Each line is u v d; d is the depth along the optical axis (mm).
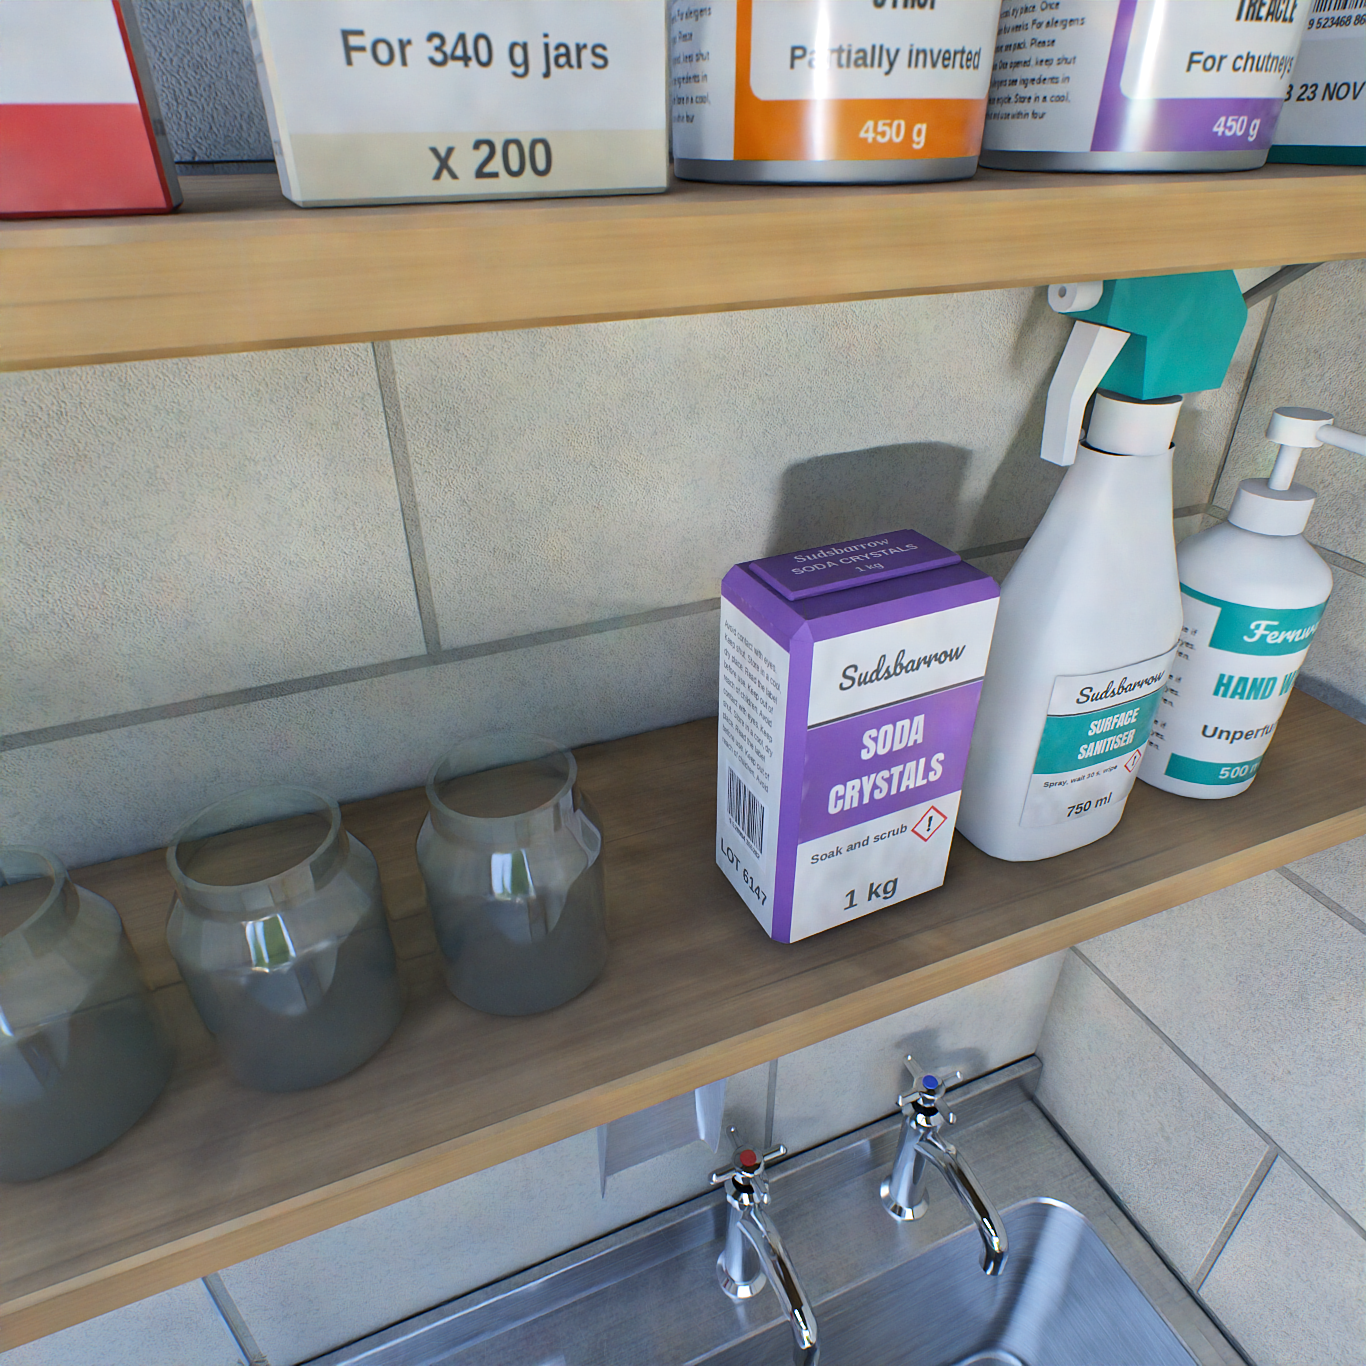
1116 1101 874
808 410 492
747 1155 750
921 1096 802
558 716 527
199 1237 304
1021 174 296
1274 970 681
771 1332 817
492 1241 761
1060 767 418
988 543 590
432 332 195
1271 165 335
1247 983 706
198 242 171
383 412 410
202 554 410
